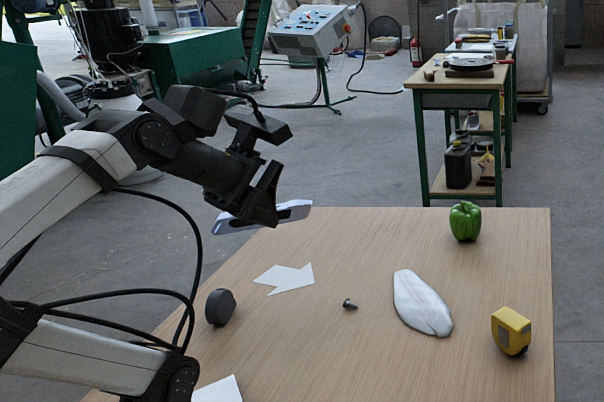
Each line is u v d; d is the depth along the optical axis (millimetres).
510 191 3567
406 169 3927
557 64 7756
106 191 591
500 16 4979
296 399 836
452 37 7603
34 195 528
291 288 1114
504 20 4997
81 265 2684
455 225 1266
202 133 717
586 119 5179
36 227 532
